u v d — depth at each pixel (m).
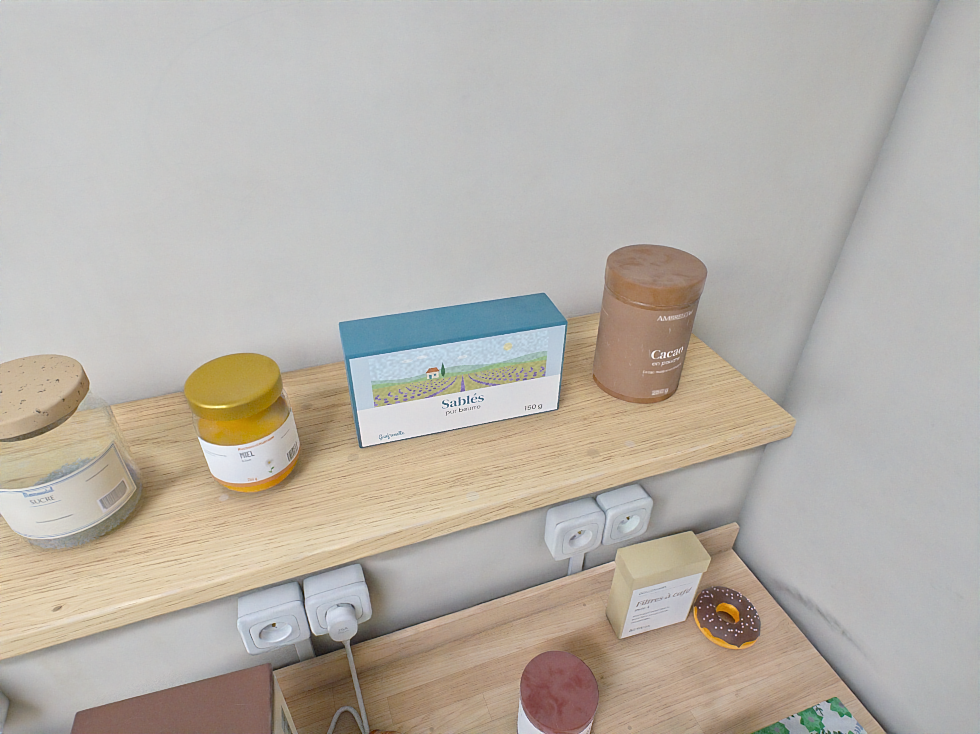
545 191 0.605
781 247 0.765
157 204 0.490
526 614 0.994
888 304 0.760
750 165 0.675
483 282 0.641
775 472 1.011
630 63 0.561
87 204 0.473
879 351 0.785
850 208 0.769
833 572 0.932
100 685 0.788
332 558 0.445
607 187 0.628
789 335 0.872
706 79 0.597
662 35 0.556
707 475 1.009
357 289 0.595
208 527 0.454
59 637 0.396
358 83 0.491
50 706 0.777
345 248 0.567
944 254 0.684
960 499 0.721
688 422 0.555
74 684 0.770
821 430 0.901
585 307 0.709
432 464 0.509
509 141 0.563
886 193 0.735
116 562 0.428
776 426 0.553
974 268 0.657
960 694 0.770
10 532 0.449
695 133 0.627
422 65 0.500
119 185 0.474
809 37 0.610
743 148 0.659
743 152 0.662
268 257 0.546
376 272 0.591
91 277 0.504
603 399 0.582
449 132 0.539
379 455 0.518
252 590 0.785
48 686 0.756
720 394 0.590
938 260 0.691
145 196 0.484
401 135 0.526
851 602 0.910
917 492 0.772
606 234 0.661
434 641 0.943
